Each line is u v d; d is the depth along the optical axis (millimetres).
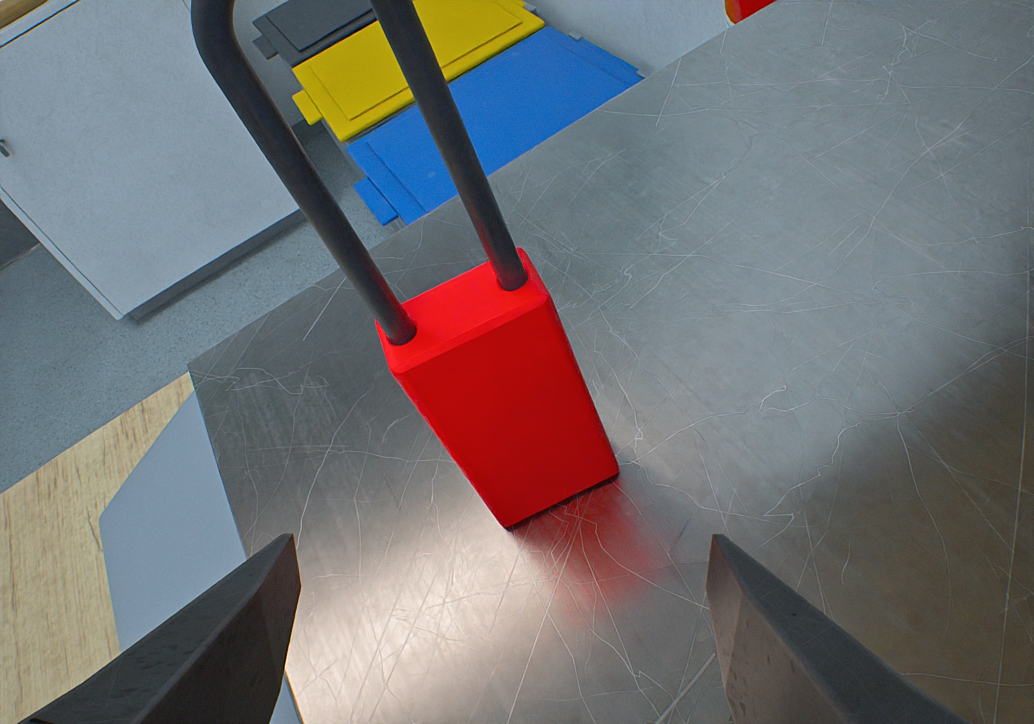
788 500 155
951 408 156
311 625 170
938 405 158
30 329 2133
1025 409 151
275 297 1859
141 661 80
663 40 1017
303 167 102
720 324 187
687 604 148
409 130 1110
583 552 161
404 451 193
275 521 191
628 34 1096
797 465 159
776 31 256
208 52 88
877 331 173
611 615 151
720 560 106
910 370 164
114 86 1575
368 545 178
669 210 218
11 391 1973
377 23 1386
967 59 220
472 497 178
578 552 162
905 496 148
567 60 1099
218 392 228
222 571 206
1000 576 133
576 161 245
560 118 1014
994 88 210
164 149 1709
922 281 178
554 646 151
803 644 84
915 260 182
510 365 133
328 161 2179
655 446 172
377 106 1193
